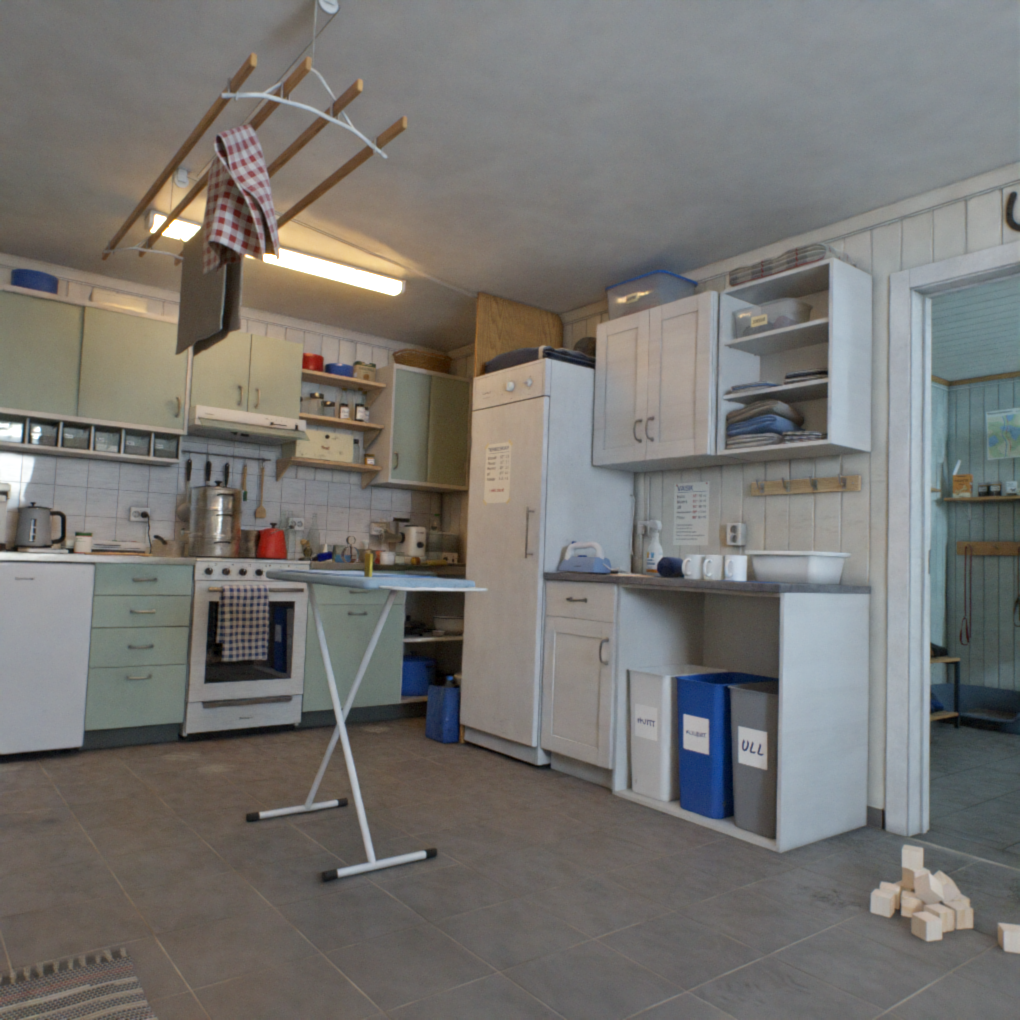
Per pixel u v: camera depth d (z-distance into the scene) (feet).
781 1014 5.636
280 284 14.123
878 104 8.047
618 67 7.612
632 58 7.468
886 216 10.299
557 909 7.222
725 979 6.093
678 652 11.764
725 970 6.230
